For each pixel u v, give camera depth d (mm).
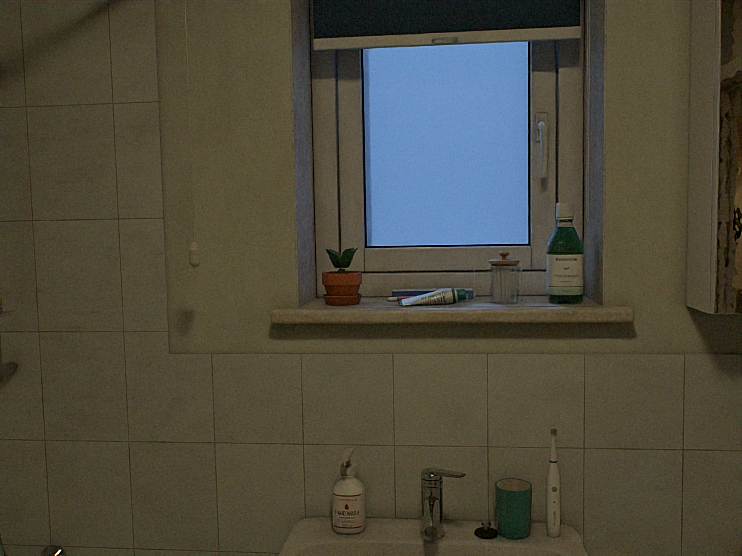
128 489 1595
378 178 1733
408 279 1710
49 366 1591
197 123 1519
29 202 1565
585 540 1494
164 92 1521
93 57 1523
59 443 1604
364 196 1738
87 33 1520
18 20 1534
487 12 1545
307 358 1526
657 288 1445
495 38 1539
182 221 1540
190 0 1499
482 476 1507
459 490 1514
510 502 1408
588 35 1575
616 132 1429
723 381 1438
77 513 1613
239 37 1494
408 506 1529
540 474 1493
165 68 1516
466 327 1493
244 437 1556
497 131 1694
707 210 1313
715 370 1438
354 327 1518
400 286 1714
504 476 1502
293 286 1525
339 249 1736
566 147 1646
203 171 1526
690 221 1405
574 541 1402
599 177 1478
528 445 1491
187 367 1557
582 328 1467
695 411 1449
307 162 1642
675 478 1464
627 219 1440
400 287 1714
